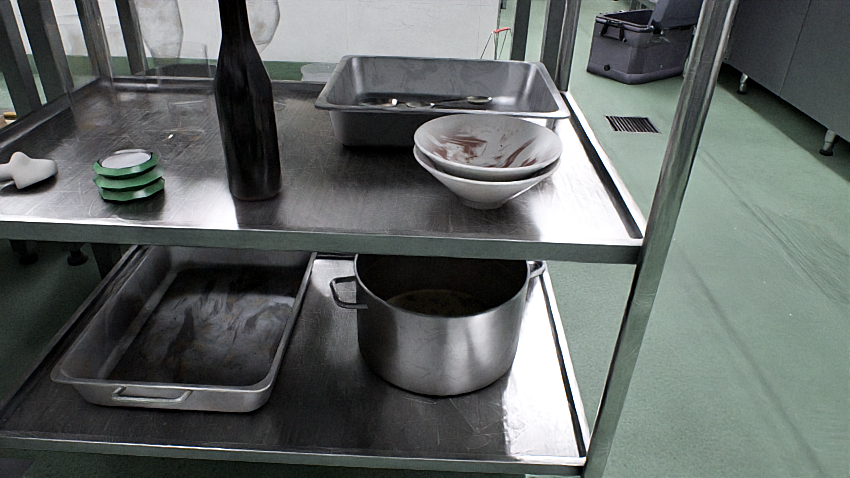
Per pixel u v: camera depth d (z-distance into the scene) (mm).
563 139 839
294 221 617
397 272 1025
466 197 630
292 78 2791
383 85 964
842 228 1731
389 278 1019
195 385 763
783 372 1199
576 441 790
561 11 1113
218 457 755
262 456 751
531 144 672
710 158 2158
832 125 2055
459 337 794
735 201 1862
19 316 1281
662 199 519
